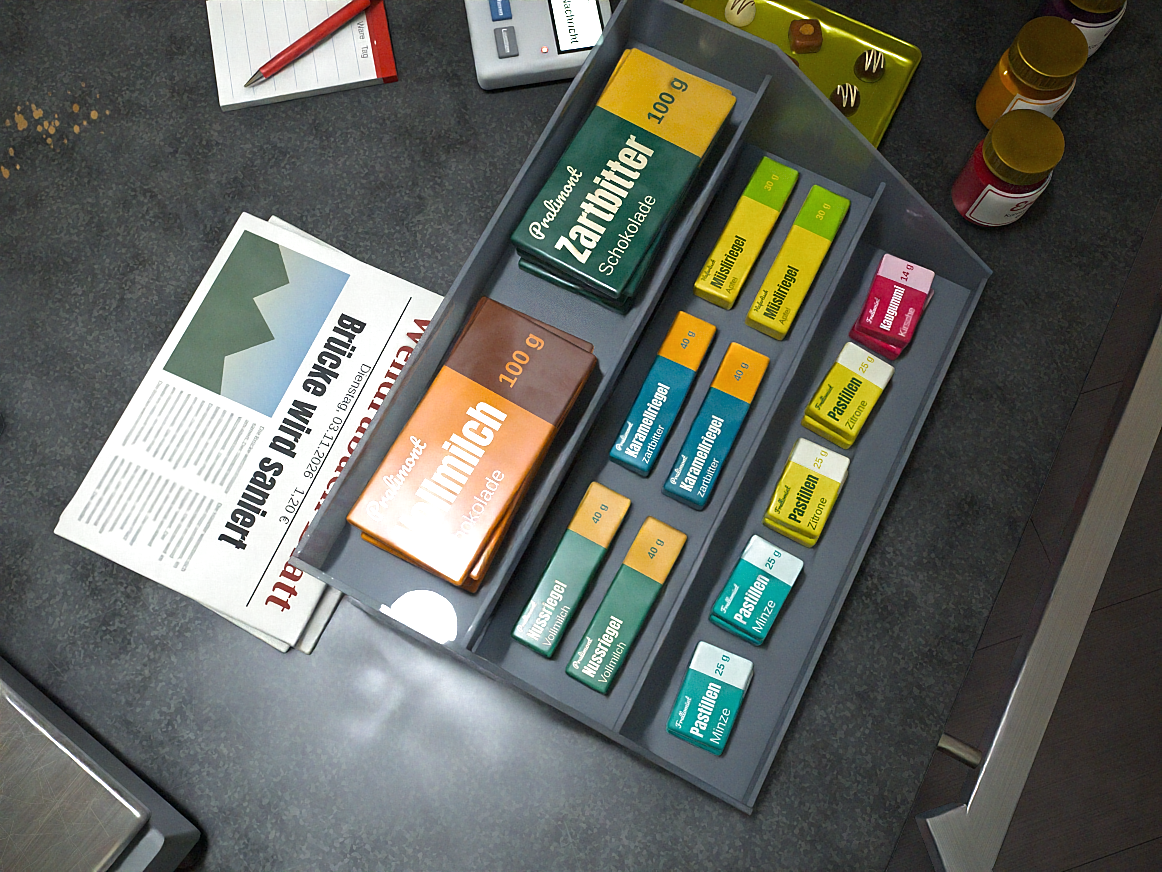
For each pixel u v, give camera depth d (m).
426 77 0.917
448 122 0.906
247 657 0.784
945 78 0.918
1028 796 1.623
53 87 0.914
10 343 0.851
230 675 0.781
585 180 0.684
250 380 0.824
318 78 0.907
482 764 0.764
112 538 0.790
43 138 0.901
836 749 0.767
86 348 0.850
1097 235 0.878
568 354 0.651
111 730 0.770
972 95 0.913
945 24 0.933
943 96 0.913
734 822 0.754
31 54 0.923
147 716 0.773
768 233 0.762
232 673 0.781
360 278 0.847
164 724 0.771
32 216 0.881
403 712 0.774
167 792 0.759
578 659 0.679
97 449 0.827
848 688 0.779
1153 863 1.597
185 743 0.768
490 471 0.631
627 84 0.703
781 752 0.767
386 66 0.910
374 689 0.778
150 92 0.913
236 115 0.907
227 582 0.781
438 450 0.635
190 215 0.882
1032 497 0.818
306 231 0.878
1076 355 0.849
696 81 0.703
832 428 0.777
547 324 0.667
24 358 0.847
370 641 0.788
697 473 0.712
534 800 0.758
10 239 0.875
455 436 0.637
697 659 0.724
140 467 0.805
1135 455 1.038
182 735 0.769
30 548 0.806
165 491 0.800
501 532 0.632
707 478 0.712
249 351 0.830
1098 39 0.881
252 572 0.783
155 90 0.914
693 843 0.750
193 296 0.843
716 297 0.750
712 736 0.710
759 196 0.768
